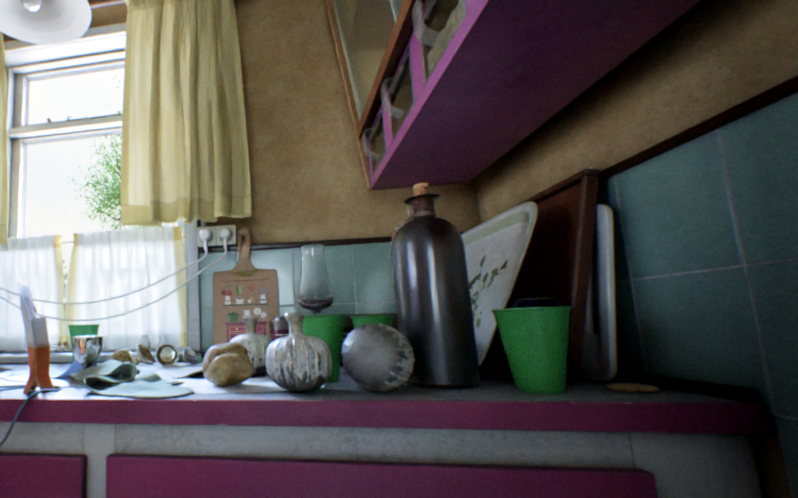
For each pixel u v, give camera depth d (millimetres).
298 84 1176
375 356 534
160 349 1006
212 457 533
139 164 1149
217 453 541
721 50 462
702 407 437
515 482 463
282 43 1201
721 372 472
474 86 581
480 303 747
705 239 482
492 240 803
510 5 433
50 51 1367
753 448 450
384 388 542
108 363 765
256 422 516
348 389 585
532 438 480
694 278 497
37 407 571
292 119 1166
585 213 614
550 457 474
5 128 1245
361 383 553
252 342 745
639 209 569
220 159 1067
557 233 687
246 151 1089
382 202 1093
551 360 509
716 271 472
